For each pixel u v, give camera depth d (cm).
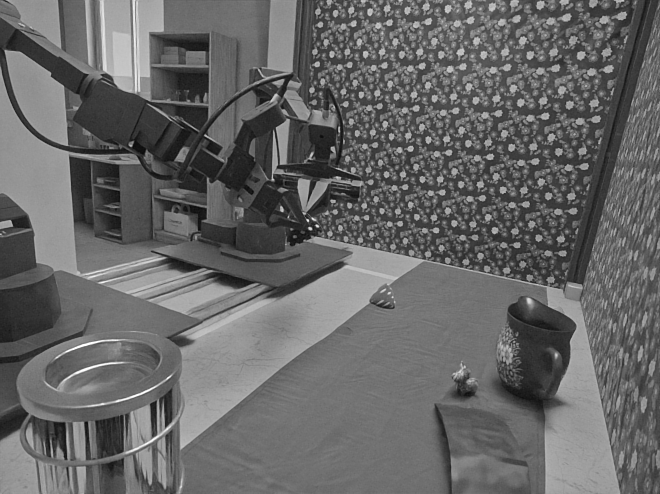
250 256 102.6
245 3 339.6
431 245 131.3
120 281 89.8
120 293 75.4
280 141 303.8
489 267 124.6
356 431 51.0
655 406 41.2
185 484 41.0
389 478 44.3
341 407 55.3
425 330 81.4
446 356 71.9
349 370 64.4
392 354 70.7
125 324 64.2
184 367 60.9
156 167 382.0
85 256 334.1
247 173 54.1
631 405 48.5
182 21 371.3
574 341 83.4
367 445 48.8
